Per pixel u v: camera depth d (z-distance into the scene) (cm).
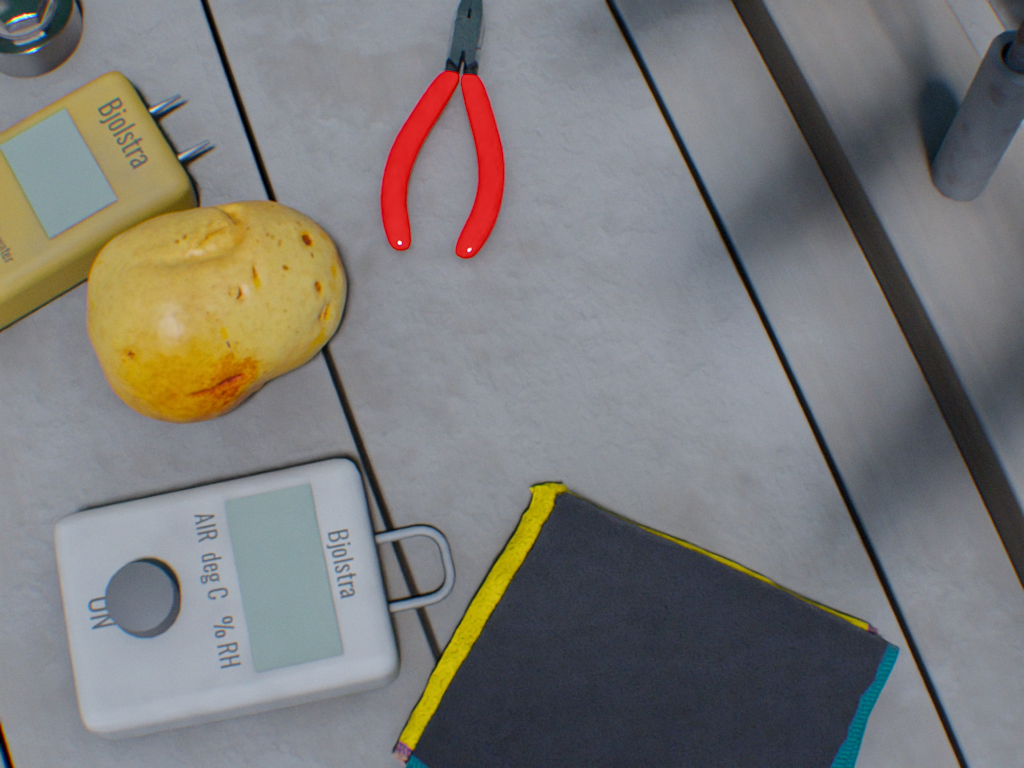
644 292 55.8
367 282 55.9
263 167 58.5
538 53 59.4
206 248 49.2
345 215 56.9
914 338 54.4
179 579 49.1
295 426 54.0
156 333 48.1
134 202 54.0
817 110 55.8
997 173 54.4
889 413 54.3
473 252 55.7
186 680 48.0
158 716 47.8
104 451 53.6
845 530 52.8
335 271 51.3
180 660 48.2
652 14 60.1
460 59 58.5
